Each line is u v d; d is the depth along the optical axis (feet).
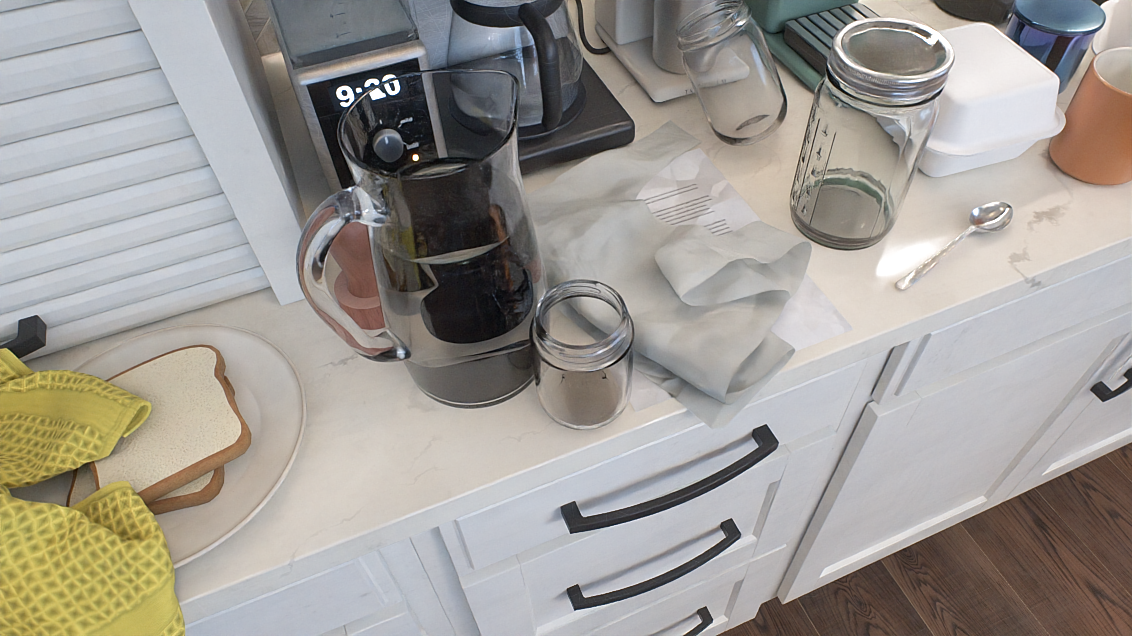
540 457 1.824
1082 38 2.453
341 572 1.939
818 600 4.545
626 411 1.899
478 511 2.000
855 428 2.833
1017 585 4.565
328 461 1.836
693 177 2.452
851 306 2.092
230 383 1.924
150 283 2.018
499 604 2.509
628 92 2.765
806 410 2.362
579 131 2.446
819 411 2.408
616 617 3.104
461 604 2.562
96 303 1.997
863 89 1.841
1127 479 4.978
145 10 1.484
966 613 4.471
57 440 1.721
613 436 1.857
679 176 2.457
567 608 2.883
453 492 1.773
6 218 1.758
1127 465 5.042
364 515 1.743
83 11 1.511
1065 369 3.191
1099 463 5.057
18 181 1.705
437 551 2.217
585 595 2.859
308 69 1.946
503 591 2.444
